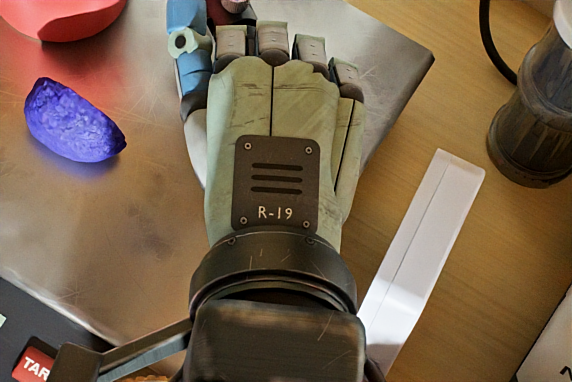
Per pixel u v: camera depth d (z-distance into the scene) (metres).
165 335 0.596
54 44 0.838
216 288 0.577
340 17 0.870
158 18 0.854
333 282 0.577
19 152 0.806
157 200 0.804
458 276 0.852
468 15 0.931
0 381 0.772
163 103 0.831
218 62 0.624
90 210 0.797
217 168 0.609
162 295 0.781
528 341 0.841
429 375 0.824
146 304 0.778
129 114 0.825
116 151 0.794
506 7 0.938
